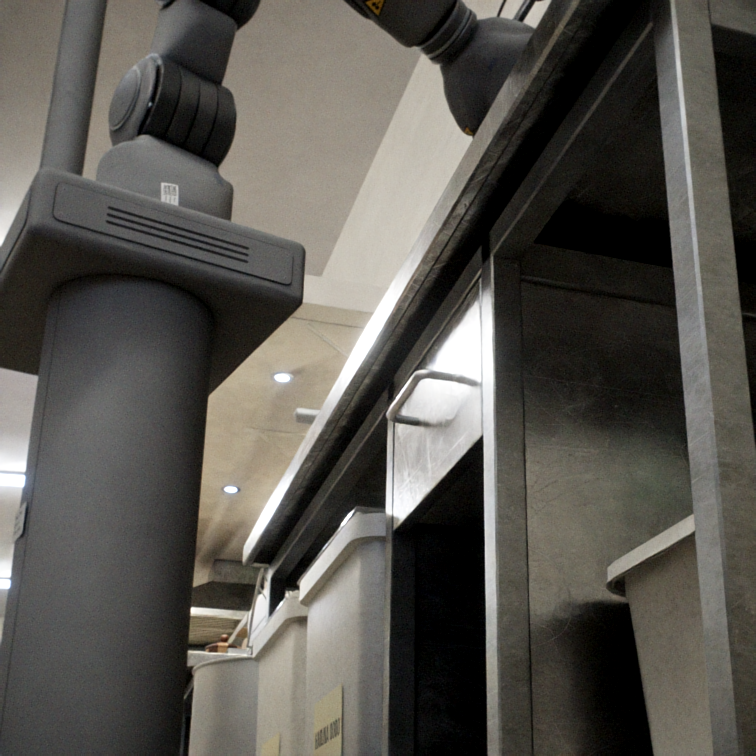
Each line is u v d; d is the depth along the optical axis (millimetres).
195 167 1299
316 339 3843
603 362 1130
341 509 1955
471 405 1121
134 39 4032
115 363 1138
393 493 1368
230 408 4346
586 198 1123
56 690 1019
